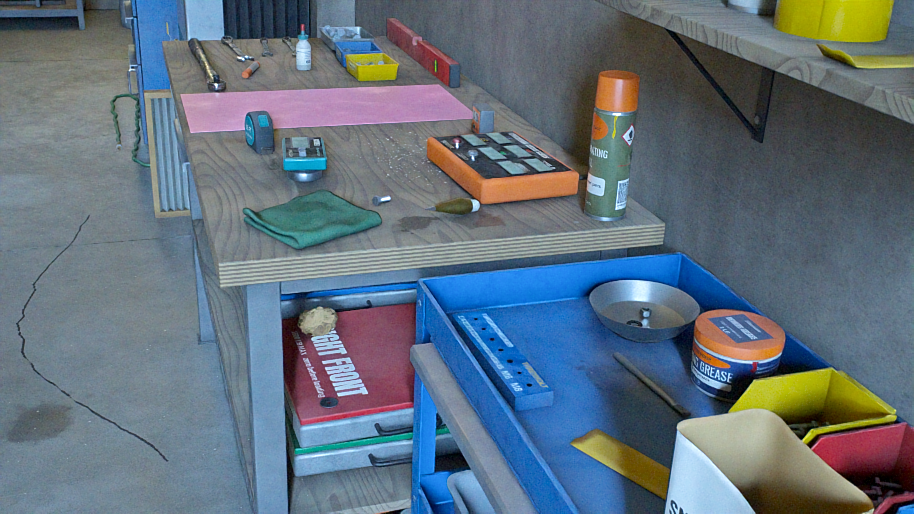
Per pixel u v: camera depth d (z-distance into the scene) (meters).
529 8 2.064
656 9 1.107
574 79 1.887
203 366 2.841
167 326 3.053
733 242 1.427
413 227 1.512
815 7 0.961
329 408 1.700
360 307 2.124
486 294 1.407
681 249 1.567
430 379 1.251
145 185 4.199
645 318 1.381
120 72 5.998
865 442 1.031
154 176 3.800
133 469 2.382
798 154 1.269
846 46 0.943
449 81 2.323
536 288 1.430
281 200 1.596
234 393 1.969
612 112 1.505
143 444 2.478
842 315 1.216
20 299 3.178
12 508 2.230
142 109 4.379
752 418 0.821
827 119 1.210
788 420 1.152
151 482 2.338
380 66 2.349
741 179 1.394
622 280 1.431
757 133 1.341
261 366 1.491
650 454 1.100
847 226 1.193
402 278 1.509
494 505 1.043
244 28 3.597
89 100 5.390
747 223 1.390
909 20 1.069
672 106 1.554
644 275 1.483
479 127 1.949
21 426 2.527
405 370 1.829
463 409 1.185
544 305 1.434
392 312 2.044
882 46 0.951
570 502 0.925
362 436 1.719
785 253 1.314
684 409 1.177
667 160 1.584
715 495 0.744
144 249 3.584
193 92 2.193
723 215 1.446
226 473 2.383
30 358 2.841
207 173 1.701
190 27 3.701
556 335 1.350
